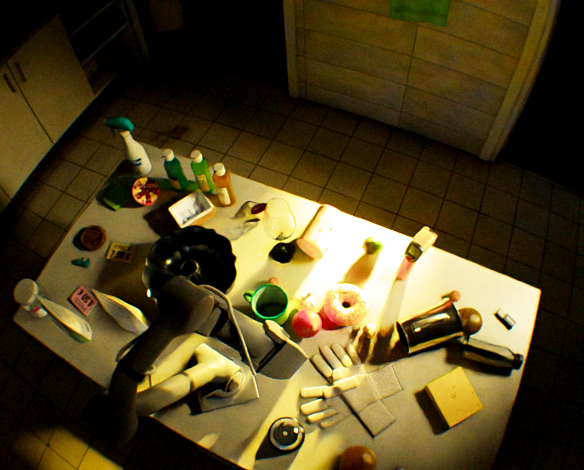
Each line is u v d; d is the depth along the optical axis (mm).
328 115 2533
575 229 2082
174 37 3054
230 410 995
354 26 1990
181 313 619
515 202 2181
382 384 1001
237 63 2827
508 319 1053
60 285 1176
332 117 2524
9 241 2219
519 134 2423
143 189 1264
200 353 915
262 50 2888
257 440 958
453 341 1049
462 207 2179
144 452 1662
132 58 2779
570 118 2500
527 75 1740
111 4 2448
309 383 1020
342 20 1988
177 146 2473
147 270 1103
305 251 1179
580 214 2127
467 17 1651
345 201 2226
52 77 2161
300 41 2224
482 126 2145
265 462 931
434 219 2150
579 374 1702
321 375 1028
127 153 1263
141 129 2566
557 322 1841
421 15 1667
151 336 603
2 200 2155
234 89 2691
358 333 1074
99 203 1312
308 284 1146
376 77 2215
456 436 932
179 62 2878
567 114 2519
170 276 1169
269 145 2436
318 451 939
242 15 3147
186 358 1062
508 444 1593
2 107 1892
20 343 1912
